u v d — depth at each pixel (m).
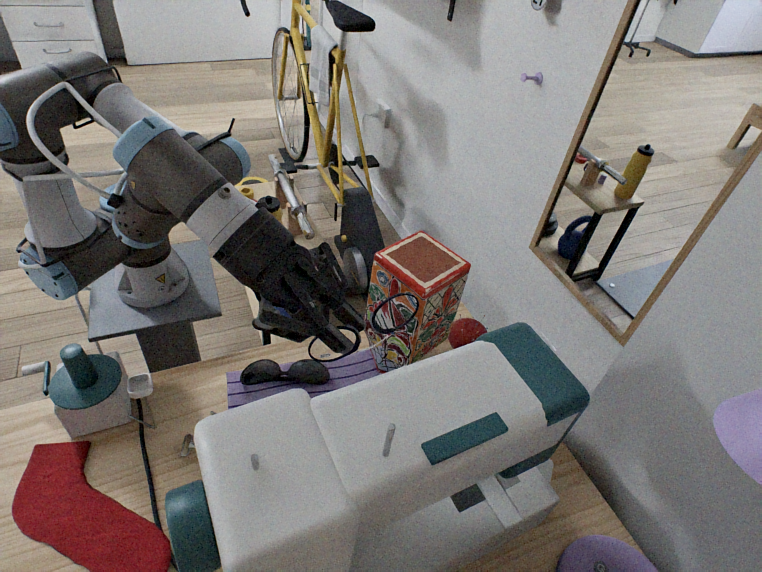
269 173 2.608
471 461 0.419
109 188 0.794
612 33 1.066
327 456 0.396
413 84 1.932
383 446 0.394
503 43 1.399
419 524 0.566
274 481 0.375
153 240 0.558
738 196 0.488
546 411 0.450
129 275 0.847
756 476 0.352
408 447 0.407
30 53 2.800
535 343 0.509
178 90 3.258
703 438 0.575
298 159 2.563
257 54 3.795
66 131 2.716
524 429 0.438
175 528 0.370
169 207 0.480
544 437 0.473
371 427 0.418
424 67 1.829
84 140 2.665
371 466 0.392
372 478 0.385
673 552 0.648
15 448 0.666
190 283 0.935
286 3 3.682
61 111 0.590
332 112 1.938
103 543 0.583
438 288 0.669
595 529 0.665
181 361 1.024
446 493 0.448
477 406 0.444
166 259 0.866
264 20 3.656
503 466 0.475
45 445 0.666
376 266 0.707
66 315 1.761
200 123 2.948
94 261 0.723
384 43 2.097
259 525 0.350
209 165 0.489
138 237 0.545
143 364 1.641
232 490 0.366
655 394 0.627
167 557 0.578
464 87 1.618
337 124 1.802
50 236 0.664
